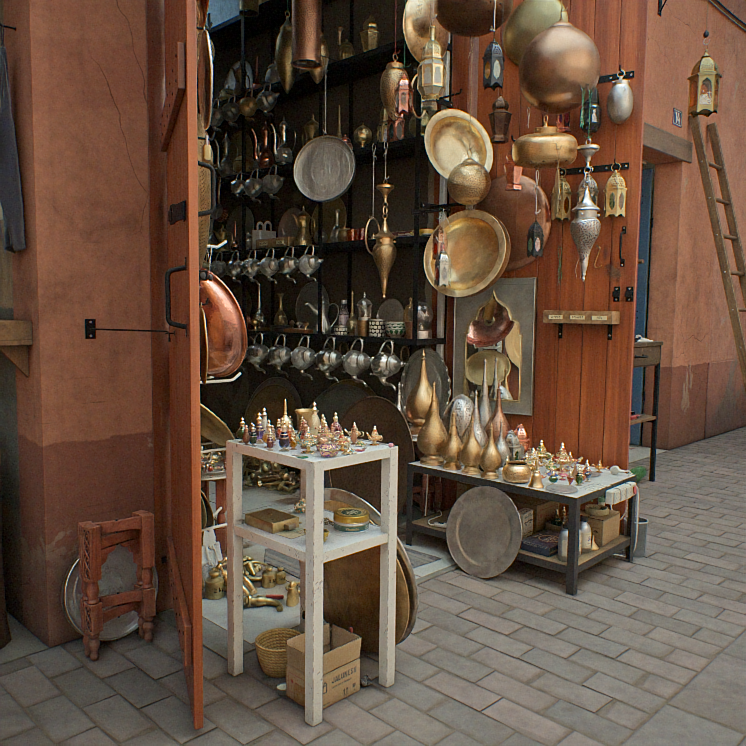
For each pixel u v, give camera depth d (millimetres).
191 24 1573
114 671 2033
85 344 2179
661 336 5331
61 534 2169
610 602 2553
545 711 1862
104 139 2175
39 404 2113
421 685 1982
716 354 5902
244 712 1837
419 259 3657
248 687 1958
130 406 2297
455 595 2608
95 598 2069
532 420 3334
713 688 1981
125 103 2213
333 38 4010
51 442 2128
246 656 2131
